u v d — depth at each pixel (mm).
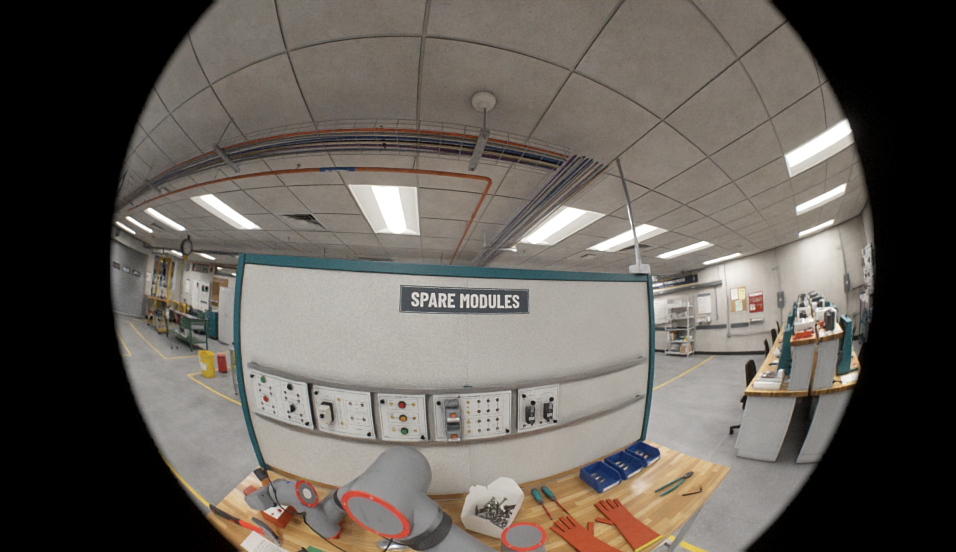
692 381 3170
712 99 607
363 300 758
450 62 701
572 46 600
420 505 221
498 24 533
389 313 775
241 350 539
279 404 532
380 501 182
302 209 1846
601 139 1138
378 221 2454
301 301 683
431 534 183
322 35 417
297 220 2100
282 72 490
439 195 1852
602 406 918
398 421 667
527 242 3197
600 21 458
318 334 680
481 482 702
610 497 547
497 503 596
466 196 1885
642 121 932
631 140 1099
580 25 497
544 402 822
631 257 3978
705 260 4208
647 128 972
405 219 2505
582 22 482
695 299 5331
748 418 869
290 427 518
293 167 1192
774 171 826
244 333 562
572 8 430
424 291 826
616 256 3907
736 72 372
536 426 791
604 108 905
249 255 625
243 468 585
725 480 595
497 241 2430
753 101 448
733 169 1055
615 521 389
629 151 1201
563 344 929
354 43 513
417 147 990
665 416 2268
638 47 520
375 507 178
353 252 3552
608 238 2918
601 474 726
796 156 531
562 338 933
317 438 570
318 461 536
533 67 728
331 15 347
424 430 684
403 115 976
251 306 600
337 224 2322
